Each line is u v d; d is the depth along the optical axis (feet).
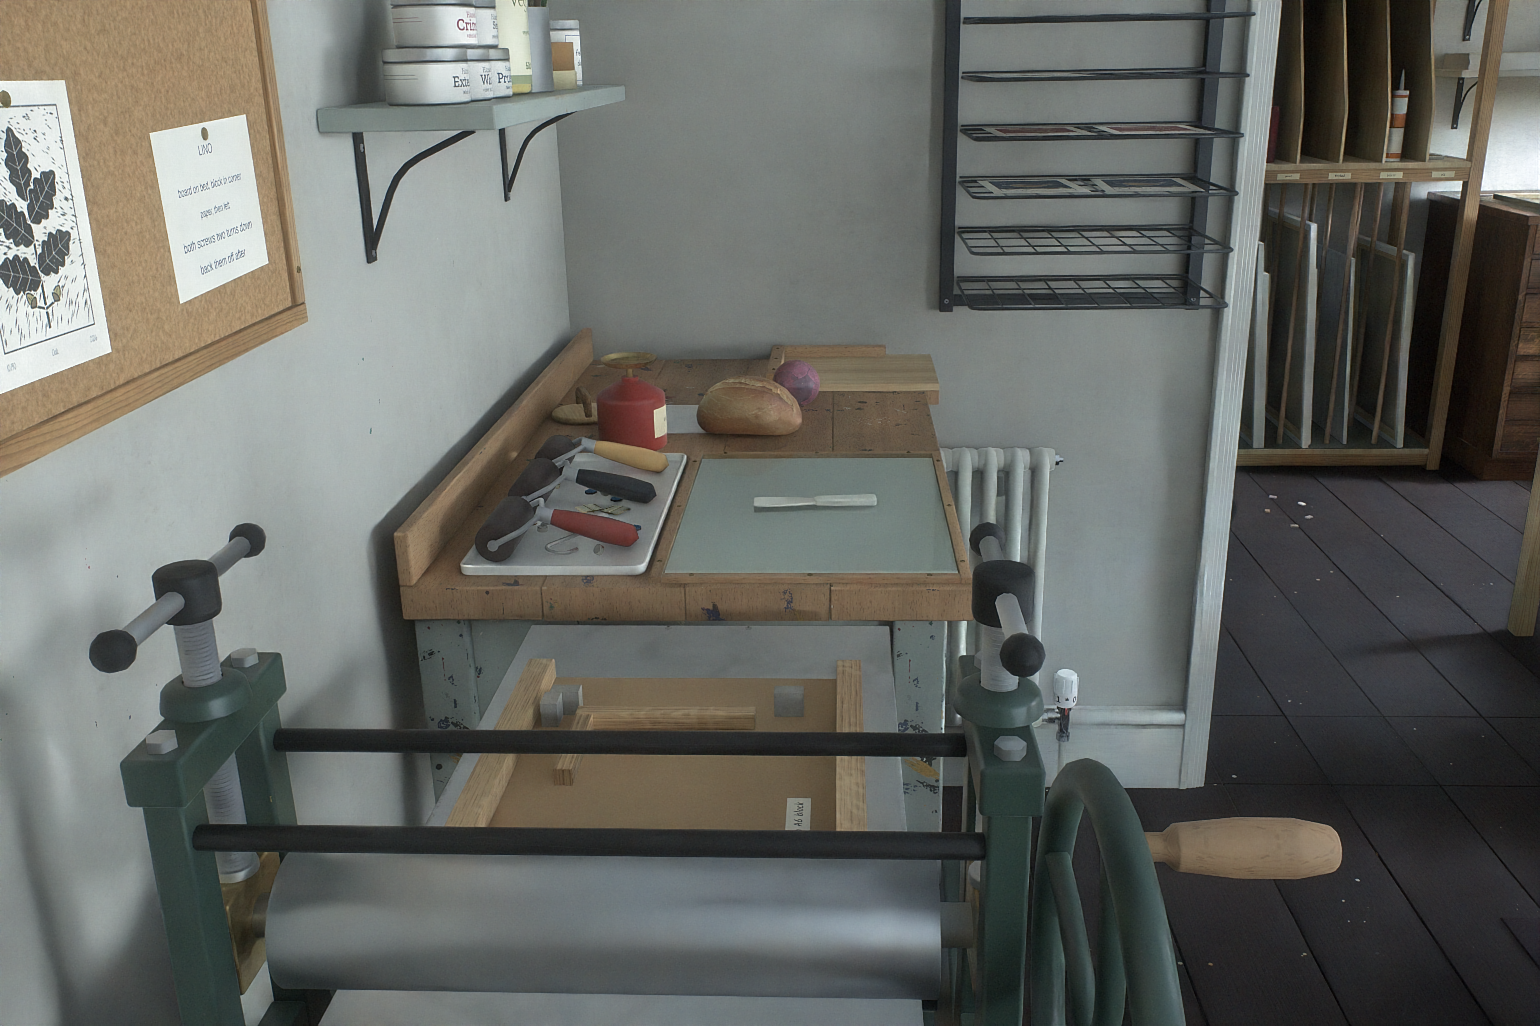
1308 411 14.866
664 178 7.638
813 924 2.350
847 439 6.190
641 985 2.392
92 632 2.867
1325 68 14.396
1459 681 10.055
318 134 4.116
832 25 7.326
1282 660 10.456
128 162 2.942
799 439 6.205
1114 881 2.229
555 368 6.845
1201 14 6.298
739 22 7.344
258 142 3.601
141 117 2.997
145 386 2.975
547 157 7.346
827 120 7.491
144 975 3.079
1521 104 15.566
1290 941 7.187
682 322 7.906
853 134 7.509
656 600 4.530
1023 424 8.008
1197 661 8.381
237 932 2.429
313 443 4.073
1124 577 8.295
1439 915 7.378
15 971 2.598
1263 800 8.528
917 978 2.349
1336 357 14.810
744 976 2.366
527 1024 2.584
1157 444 8.008
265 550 3.731
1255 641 10.797
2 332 2.495
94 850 2.874
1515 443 14.323
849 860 2.438
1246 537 13.065
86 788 2.843
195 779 2.235
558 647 4.228
